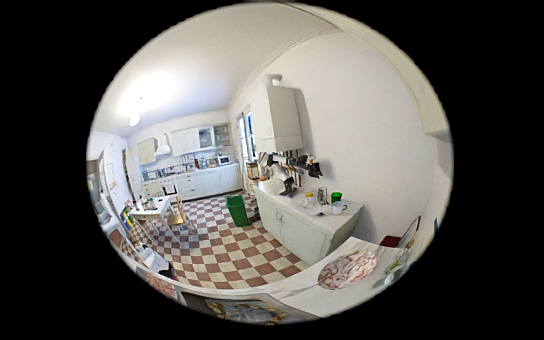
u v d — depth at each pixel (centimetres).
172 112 230.3
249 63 121.8
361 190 73.1
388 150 49.7
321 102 86.9
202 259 94.4
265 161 178.2
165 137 262.7
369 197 66.5
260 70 144.0
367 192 68.2
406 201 33.3
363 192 71.5
